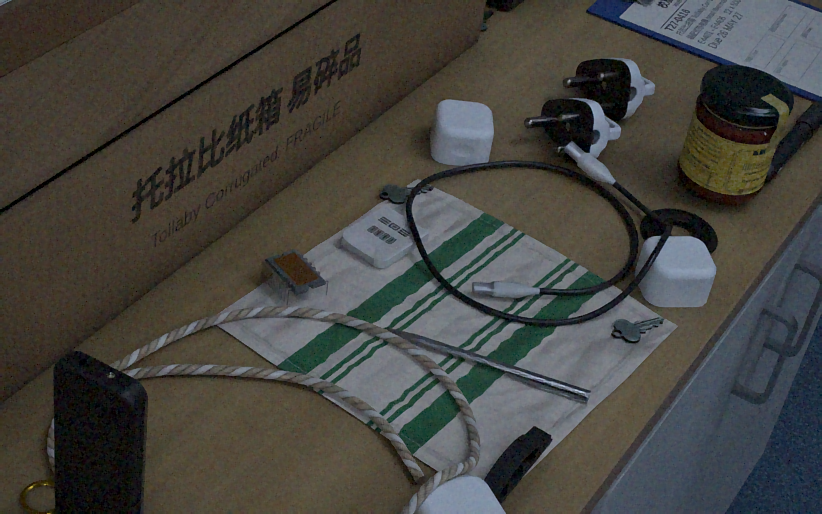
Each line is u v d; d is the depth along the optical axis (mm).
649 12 1357
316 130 1082
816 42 1357
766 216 1141
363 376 941
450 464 893
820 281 1529
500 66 1255
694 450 1493
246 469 869
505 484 861
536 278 1041
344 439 898
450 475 840
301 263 993
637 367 986
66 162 832
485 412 931
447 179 1119
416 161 1131
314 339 961
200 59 931
